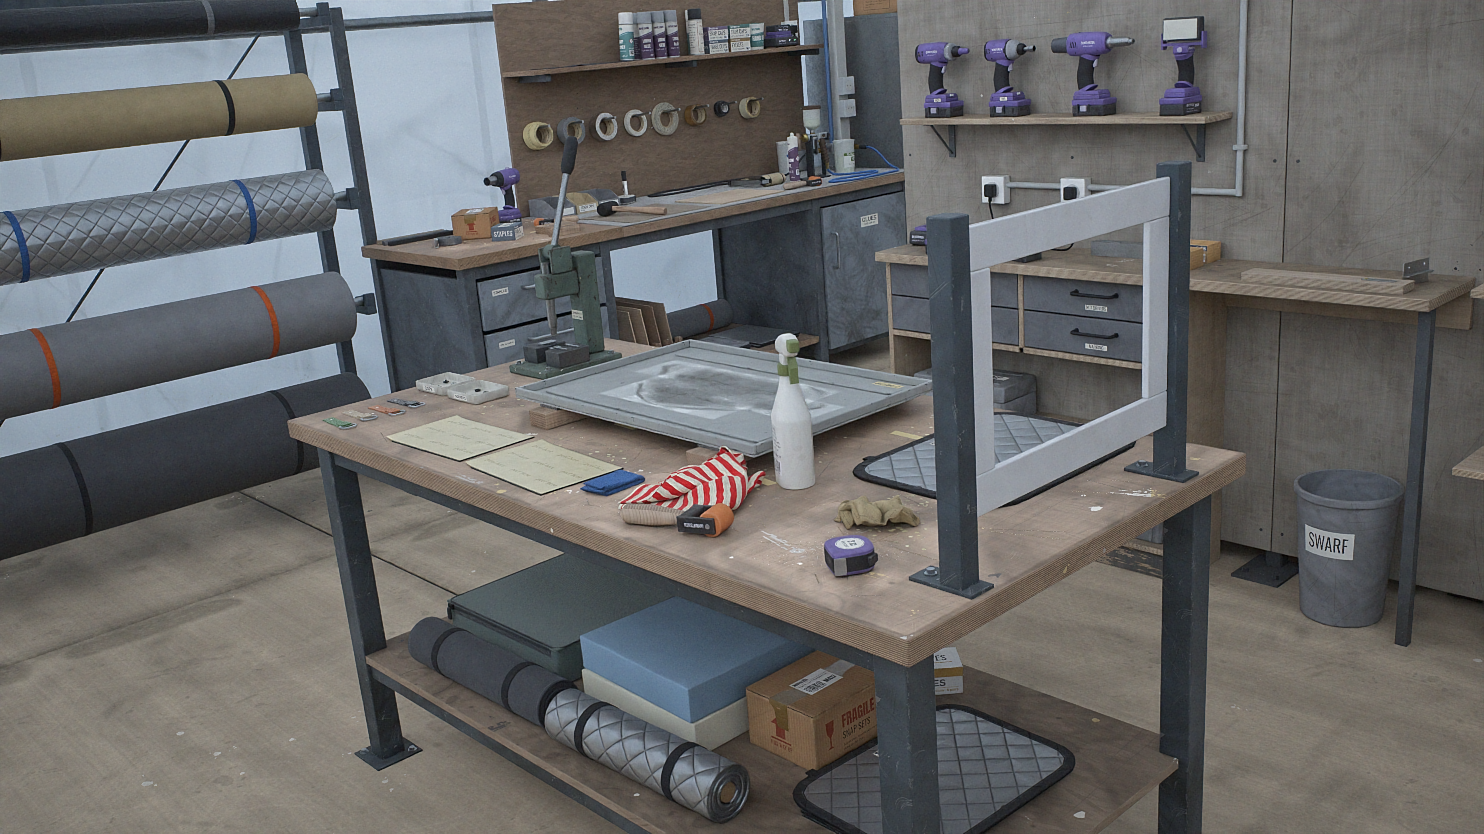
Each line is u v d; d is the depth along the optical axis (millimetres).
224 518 4950
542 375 3100
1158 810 2439
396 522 4759
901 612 1738
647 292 6811
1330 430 3545
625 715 2476
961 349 1687
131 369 4339
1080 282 3709
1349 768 2793
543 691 2610
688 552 1998
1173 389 2093
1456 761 2785
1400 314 3314
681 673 2533
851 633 1732
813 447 2449
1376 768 2784
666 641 2672
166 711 3470
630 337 5529
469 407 2920
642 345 3381
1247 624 3471
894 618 1722
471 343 4878
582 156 5914
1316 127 3369
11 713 3525
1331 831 2589
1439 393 3312
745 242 6401
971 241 1689
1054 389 4174
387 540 4587
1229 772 2815
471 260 4779
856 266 6243
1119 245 3764
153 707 3498
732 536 2048
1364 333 3412
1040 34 3887
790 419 2197
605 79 5934
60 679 3707
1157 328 2049
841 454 2397
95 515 4311
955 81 4152
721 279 6575
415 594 4104
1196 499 2135
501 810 2895
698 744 2365
